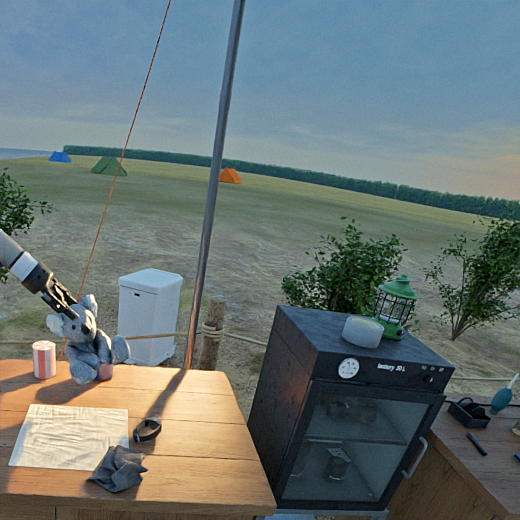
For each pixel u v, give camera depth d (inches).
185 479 38.95
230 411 49.35
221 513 37.39
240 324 164.15
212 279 219.00
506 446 47.76
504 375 152.82
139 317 115.36
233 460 41.79
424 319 206.27
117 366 56.51
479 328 206.92
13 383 50.93
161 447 42.65
